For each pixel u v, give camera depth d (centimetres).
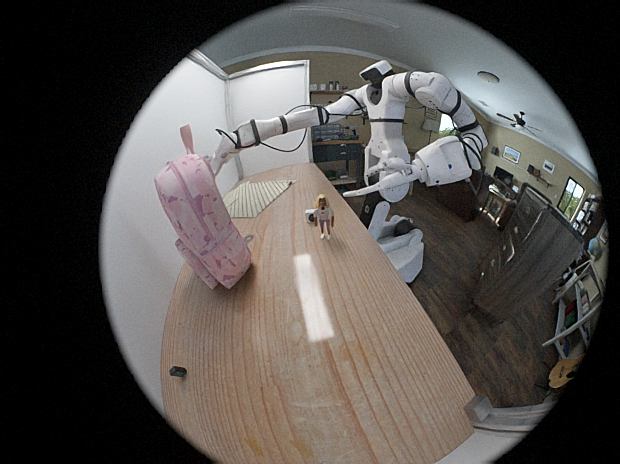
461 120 29.9
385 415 13.5
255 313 25.8
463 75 93.6
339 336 24.2
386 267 36.2
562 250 25.1
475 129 29.9
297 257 37.9
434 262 136.6
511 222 71.8
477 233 177.6
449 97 23.0
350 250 40.1
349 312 27.8
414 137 256.8
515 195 264.4
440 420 10.9
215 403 9.3
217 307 24.9
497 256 80.1
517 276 54.4
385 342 23.4
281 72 54.6
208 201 17.8
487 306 79.0
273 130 40.0
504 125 208.0
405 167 24.0
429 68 115.9
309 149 113.8
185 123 21.9
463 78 103.3
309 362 20.3
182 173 11.9
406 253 92.4
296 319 26.1
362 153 251.5
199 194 15.7
